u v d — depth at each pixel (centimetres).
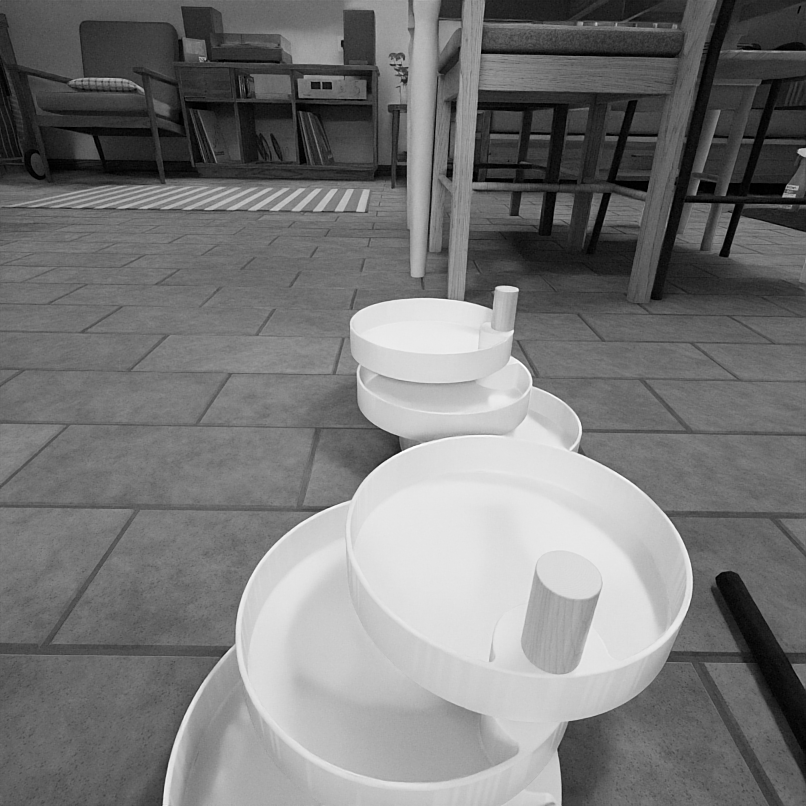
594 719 31.4
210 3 329.1
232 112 352.4
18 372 73.5
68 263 129.6
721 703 32.6
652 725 31.1
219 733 29.8
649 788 28.1
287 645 31.1
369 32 313.0
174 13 331.6
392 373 56.4
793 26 334.5
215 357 79.0
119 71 323.6
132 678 33.2
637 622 28.7
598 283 121.2
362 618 28.1
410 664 25.2
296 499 49.5
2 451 55.6
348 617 33.0
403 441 56.0
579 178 141.0
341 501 49.2
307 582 35.4
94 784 27.8
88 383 70.4
